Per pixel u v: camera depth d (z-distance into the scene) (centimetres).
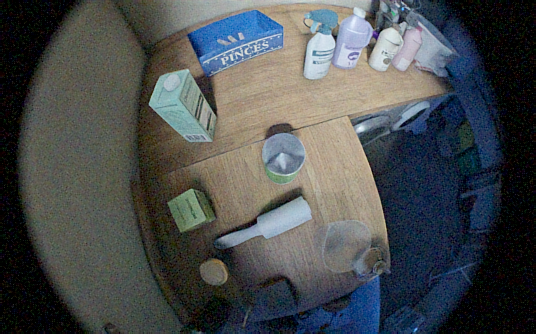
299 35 55.1
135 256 29.4
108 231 23.8
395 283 95.7
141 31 45.1
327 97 46.7
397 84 47.3
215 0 47.5
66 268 6.5
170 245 39.2
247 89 48.9
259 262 37.2
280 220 33.9
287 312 32.4
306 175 41.7
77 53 13.4
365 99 46.0
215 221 40.4
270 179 41.7
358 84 47.6
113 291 15.1
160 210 41.8
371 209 38.1
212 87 50.2
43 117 7.3
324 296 33.0
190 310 33.3
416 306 69.9
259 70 50.7
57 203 10.4
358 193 39.5
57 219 9.2
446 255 84.6
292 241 38.0
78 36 10.8
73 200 15.5
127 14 30.7
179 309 30.4
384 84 47.4
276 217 34.3
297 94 47.4
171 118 32.6
